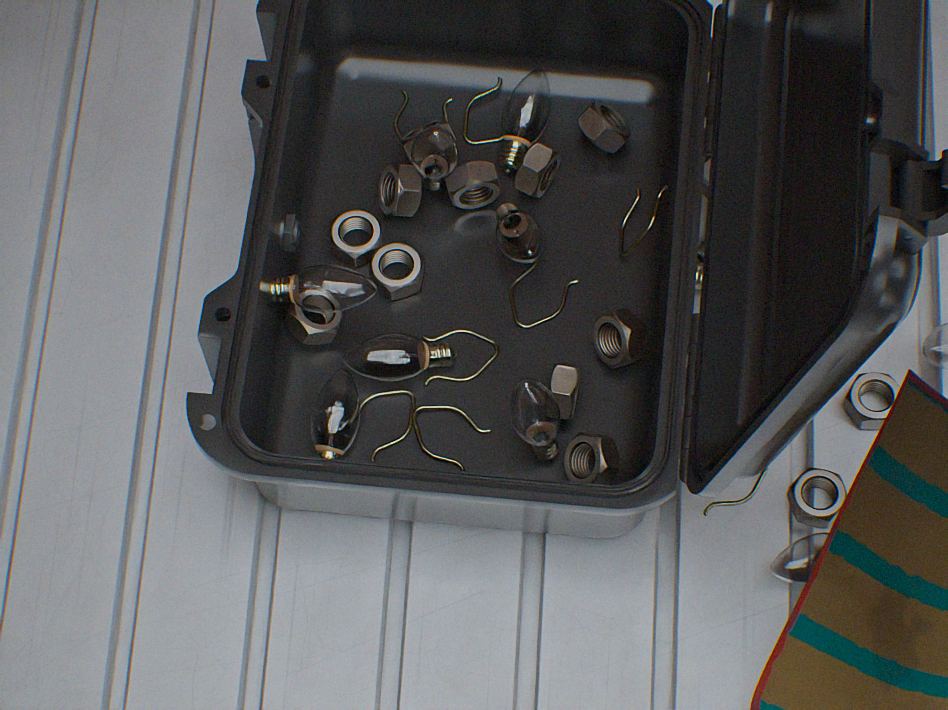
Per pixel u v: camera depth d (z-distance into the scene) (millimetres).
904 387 997
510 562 1053
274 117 1079
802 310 969
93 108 1159
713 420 992
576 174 1134
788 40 1068
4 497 1077
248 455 1004
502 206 1117
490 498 995
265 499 1081
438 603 1045
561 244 1118
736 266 1025
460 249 1118
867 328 834
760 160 1048
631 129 1145
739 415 995
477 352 1094
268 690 1029
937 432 948
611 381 1087
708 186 1121
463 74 1157
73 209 1134
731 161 1046
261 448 1064
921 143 864
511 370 1090
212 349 1038
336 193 1132
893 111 826
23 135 1153
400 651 1049
